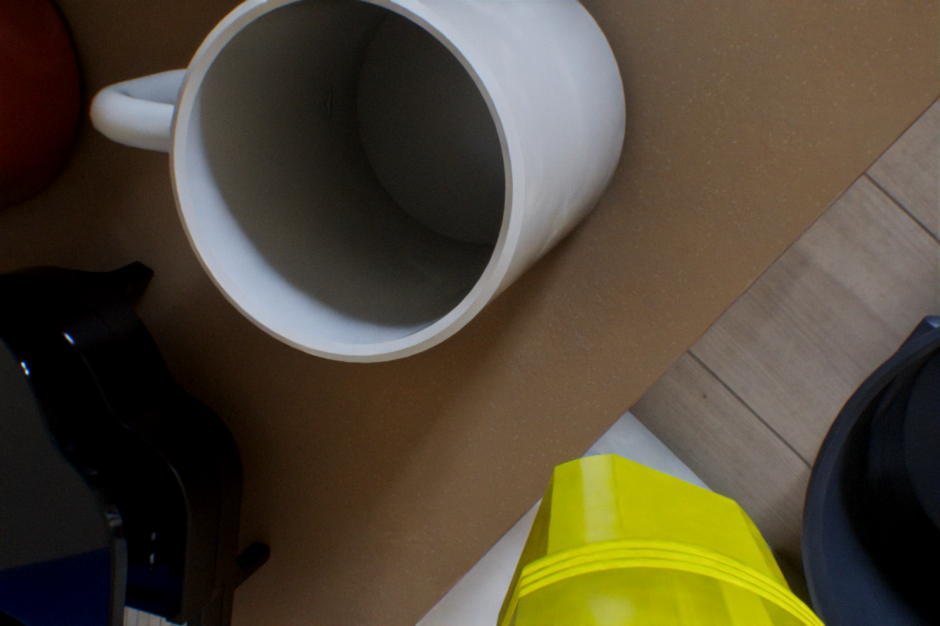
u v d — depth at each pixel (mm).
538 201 330
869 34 378
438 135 414
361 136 422
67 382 419
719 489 1240
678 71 395
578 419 429
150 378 432
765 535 1238
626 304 415
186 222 345
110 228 462
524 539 1051
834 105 385
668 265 409
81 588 397
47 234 470
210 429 432
